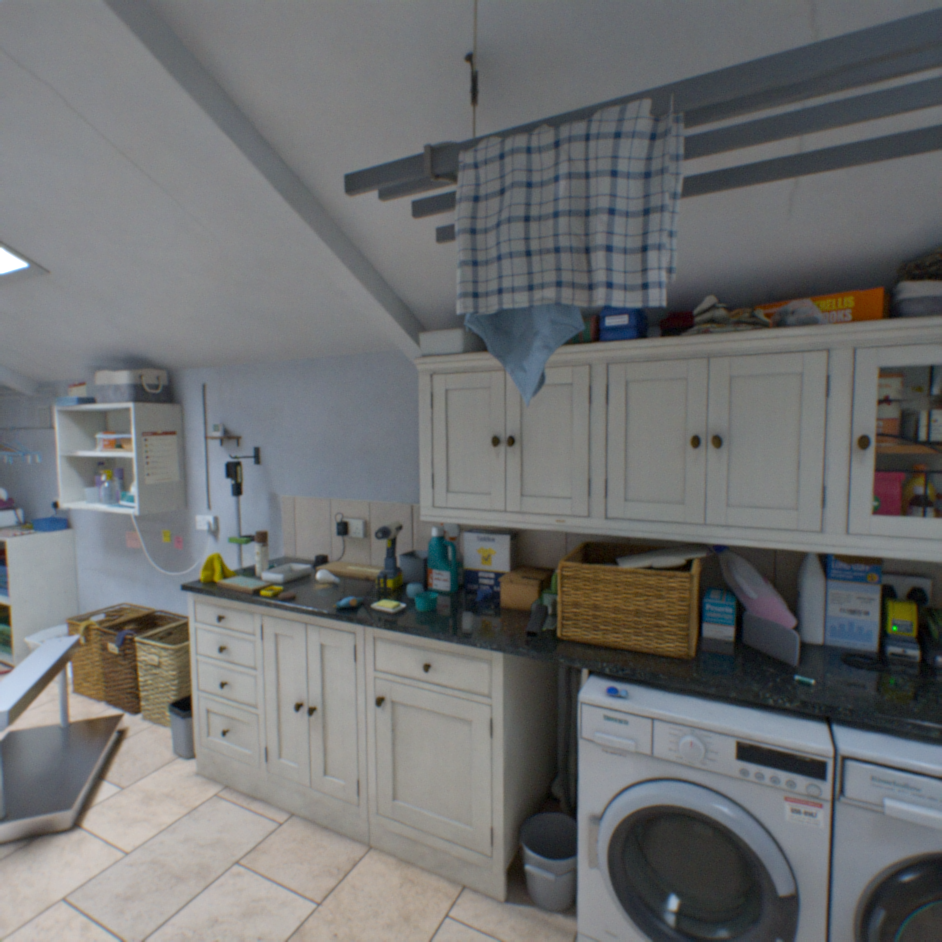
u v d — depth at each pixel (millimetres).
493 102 1339
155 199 1905
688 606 1604
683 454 1740
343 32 1249
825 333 1525
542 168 1003
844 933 1291
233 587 2368
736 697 1439
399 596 2254
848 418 1527
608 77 1233
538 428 1956
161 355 3163
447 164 1084
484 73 1276
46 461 4067
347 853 2067
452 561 2291
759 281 1737
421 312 2256
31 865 2020
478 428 2064
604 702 1499
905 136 1068
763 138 1066
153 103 1529
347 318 2404
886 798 1226
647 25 1122
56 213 2087
